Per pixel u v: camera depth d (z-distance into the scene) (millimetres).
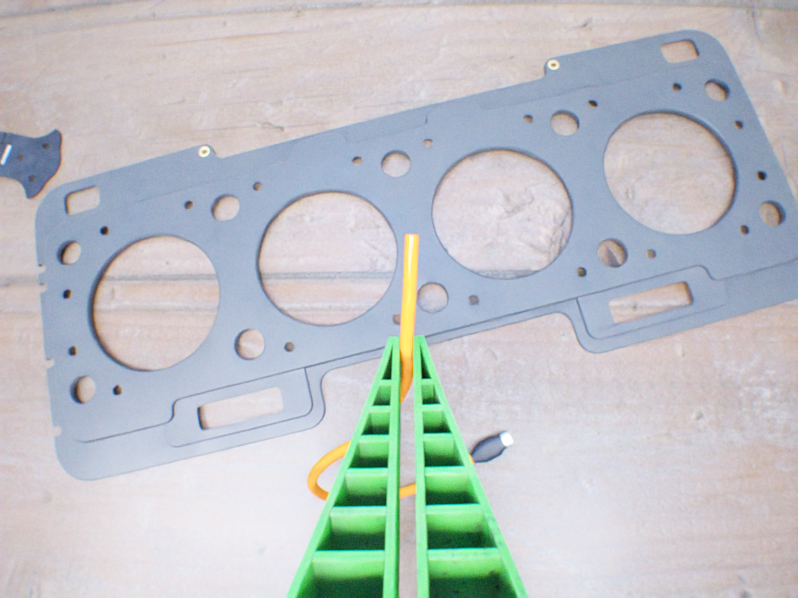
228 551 275
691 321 287
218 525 279
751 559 262
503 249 305
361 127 322
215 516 280
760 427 276
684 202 306
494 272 302
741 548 263
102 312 308
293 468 283
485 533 136
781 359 283
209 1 354
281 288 306
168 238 316
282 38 344
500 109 316
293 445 286
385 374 191
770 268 292
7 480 288
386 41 339
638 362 287
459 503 154
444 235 308
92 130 336
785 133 313
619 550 266
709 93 321
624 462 276
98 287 311
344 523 138
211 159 323
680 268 290
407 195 307
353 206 315
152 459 285
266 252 311
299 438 287
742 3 335
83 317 300
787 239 291
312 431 287
